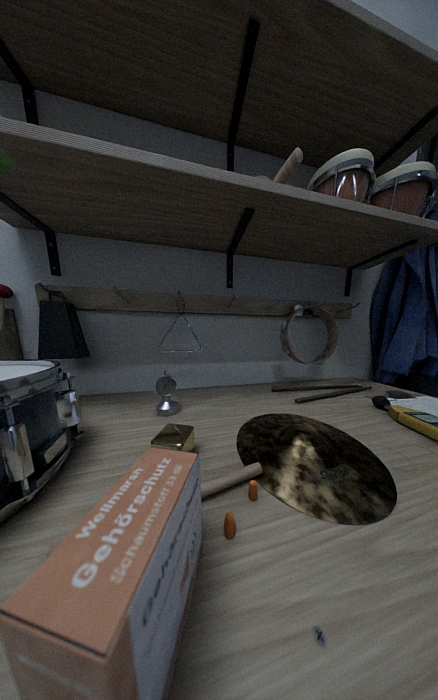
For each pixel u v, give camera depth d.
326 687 0.092
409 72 0.391
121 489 0.103
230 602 0.122
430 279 0.630
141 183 0.320
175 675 0.096
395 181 0.453
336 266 0.695
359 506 0.188
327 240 0.508
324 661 0.100
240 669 0.097
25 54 0.368
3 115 0.416
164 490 0.102
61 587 0.063
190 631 0.110
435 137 0.721
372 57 0.371
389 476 0.231
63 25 0.333
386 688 0.092
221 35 0.344
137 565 0.069
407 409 0.392
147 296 0.535
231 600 0.123
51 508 0.188
